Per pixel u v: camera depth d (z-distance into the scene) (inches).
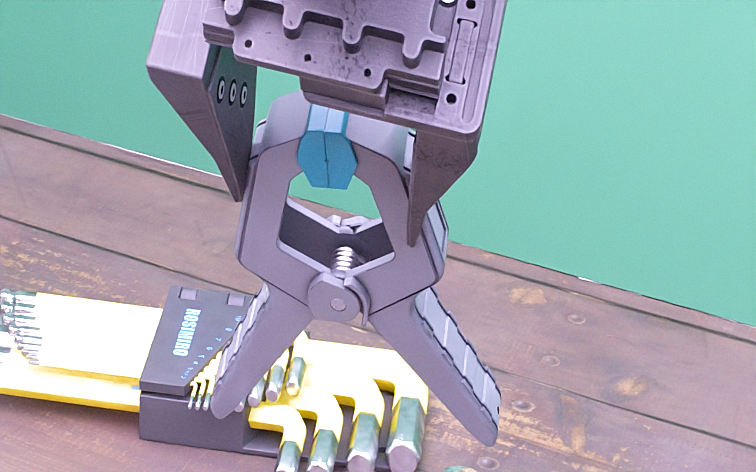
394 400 35.32
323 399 34.64
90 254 41.09
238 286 40.29
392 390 36.30
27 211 42.80
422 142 20.98
